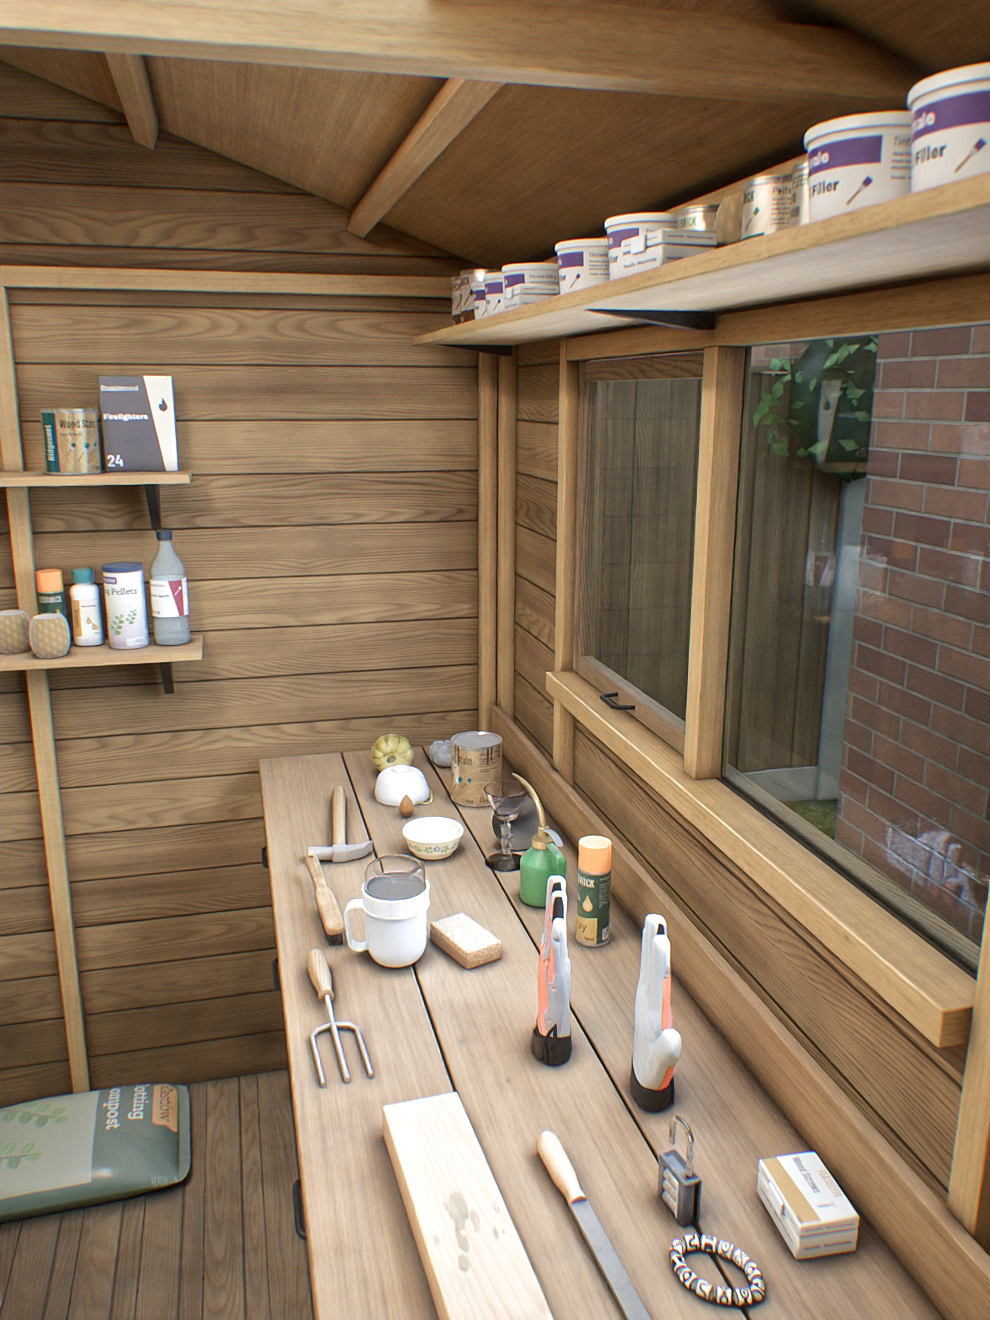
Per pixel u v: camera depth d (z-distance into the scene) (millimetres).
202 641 2331
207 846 2514
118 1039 2575
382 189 1764
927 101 698
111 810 2435
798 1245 1020
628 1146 1181
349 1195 1107
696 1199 1064
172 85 1768
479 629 2541
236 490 2334
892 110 930
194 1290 2031
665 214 1214
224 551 2359
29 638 2196
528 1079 1297
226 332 2251
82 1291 2026
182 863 2508
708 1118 1227
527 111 1315
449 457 2436
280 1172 2343
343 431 2362
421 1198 1053
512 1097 1263
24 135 2070
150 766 2433
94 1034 2556
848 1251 1035
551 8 811
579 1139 1192
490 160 1564
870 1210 1065
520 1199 1102
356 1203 1096
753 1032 1297
